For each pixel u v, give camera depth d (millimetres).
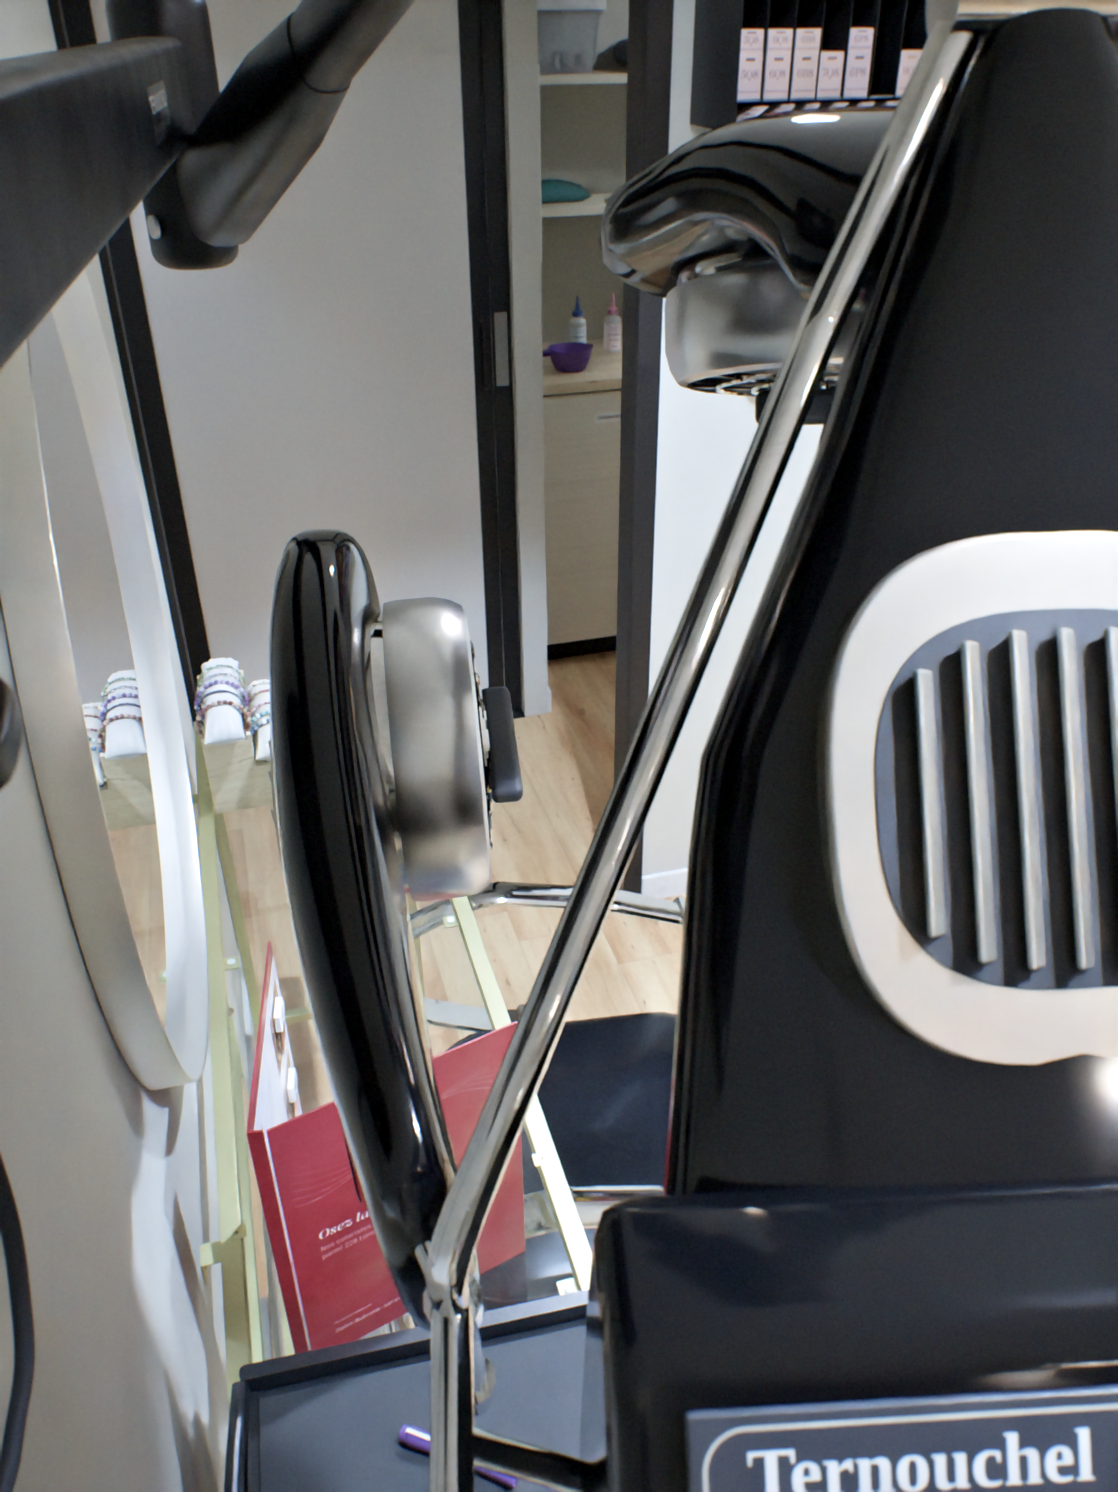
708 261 496
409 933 474
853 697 325
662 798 2658
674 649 345
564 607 3685
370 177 2686
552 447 3407
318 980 418
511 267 2876
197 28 801
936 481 330
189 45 800
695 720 2572
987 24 317
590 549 3607
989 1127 319
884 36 1842
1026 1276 294
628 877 2731
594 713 3540
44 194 344
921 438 331
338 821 446
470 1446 345
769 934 330
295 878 441
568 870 2895
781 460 343
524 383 3014
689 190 442
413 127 2659
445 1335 359
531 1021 340
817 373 343
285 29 641
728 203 421
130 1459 687
